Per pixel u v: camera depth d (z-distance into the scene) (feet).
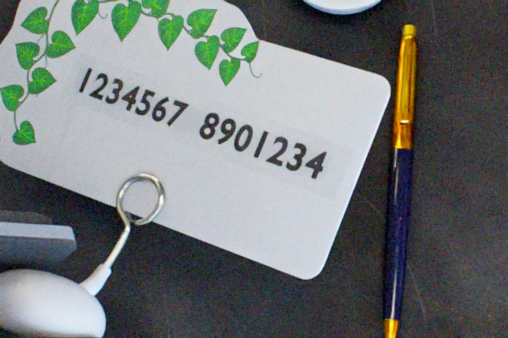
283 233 1.689
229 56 1.783
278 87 1.740
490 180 1.981
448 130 2.005
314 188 1.686
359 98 1.689
